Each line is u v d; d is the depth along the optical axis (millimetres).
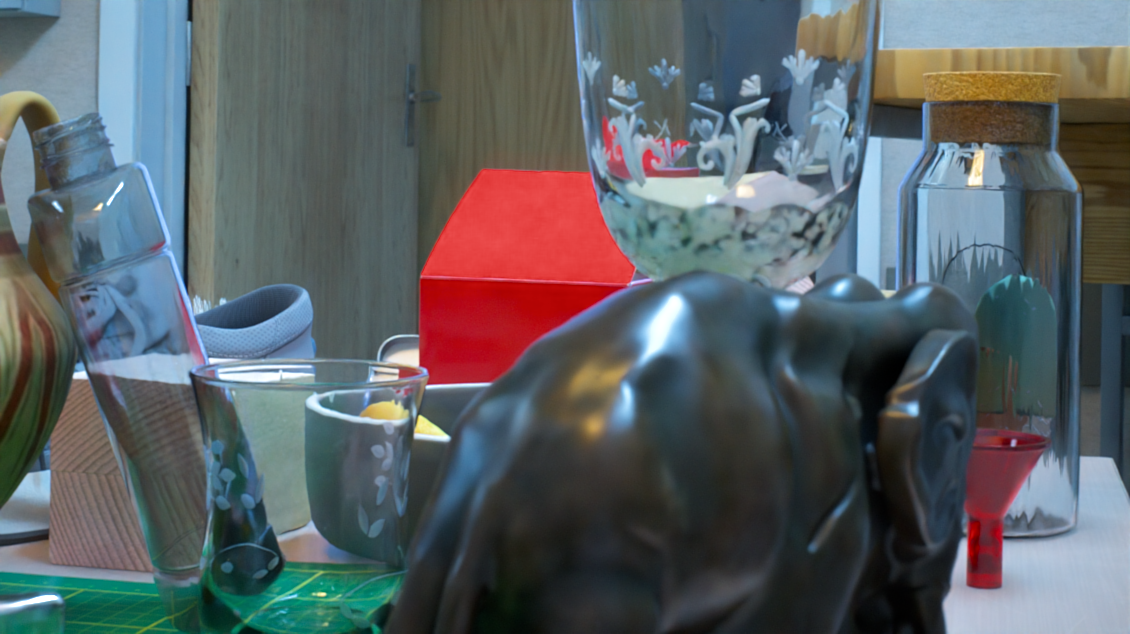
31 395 674
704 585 361
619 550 348
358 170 3272
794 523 385
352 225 3247
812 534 387
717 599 365
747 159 550
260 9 2854
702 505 358
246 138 2810
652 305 380
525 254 981
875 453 401
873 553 425
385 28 3397
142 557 805
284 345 996
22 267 700
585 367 366
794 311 403
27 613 573
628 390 360
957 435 428
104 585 764
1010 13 2332
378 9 3360
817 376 402
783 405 392
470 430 369
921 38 2354
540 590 349
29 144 2601
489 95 3756
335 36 3158
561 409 359
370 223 3334
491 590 353
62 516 815
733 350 379
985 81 915
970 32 2342
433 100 3511
